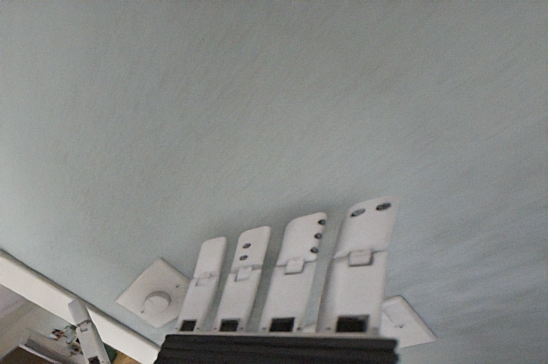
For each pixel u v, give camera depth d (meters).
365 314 0.073
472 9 0.082
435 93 0.098
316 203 0.140
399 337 0.194
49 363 6.656
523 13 0.080
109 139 0.144
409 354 0.212
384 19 0.088
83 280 0.258
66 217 0.198
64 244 0.224
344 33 0.092
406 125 0.107
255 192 0.144
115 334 0.311
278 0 0.091
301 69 0.102
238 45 0.102
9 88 0.137
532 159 0.104
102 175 0.162
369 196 0.130
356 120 0.110
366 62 0.096
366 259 0.080
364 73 0.099
